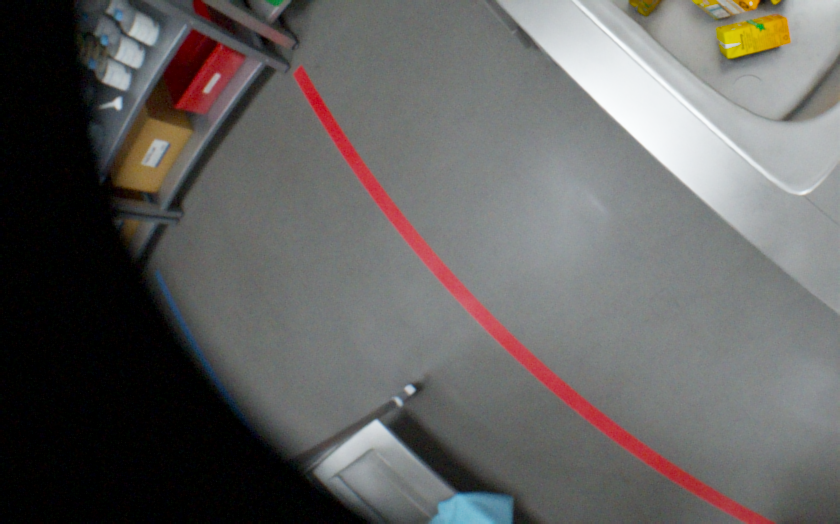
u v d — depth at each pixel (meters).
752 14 0.870
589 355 1.213
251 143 1.378
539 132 1.433
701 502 1.027
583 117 1.450
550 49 0.587
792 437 1.110
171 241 1.203
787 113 0.802
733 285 1.289
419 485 0.832
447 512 0.788
